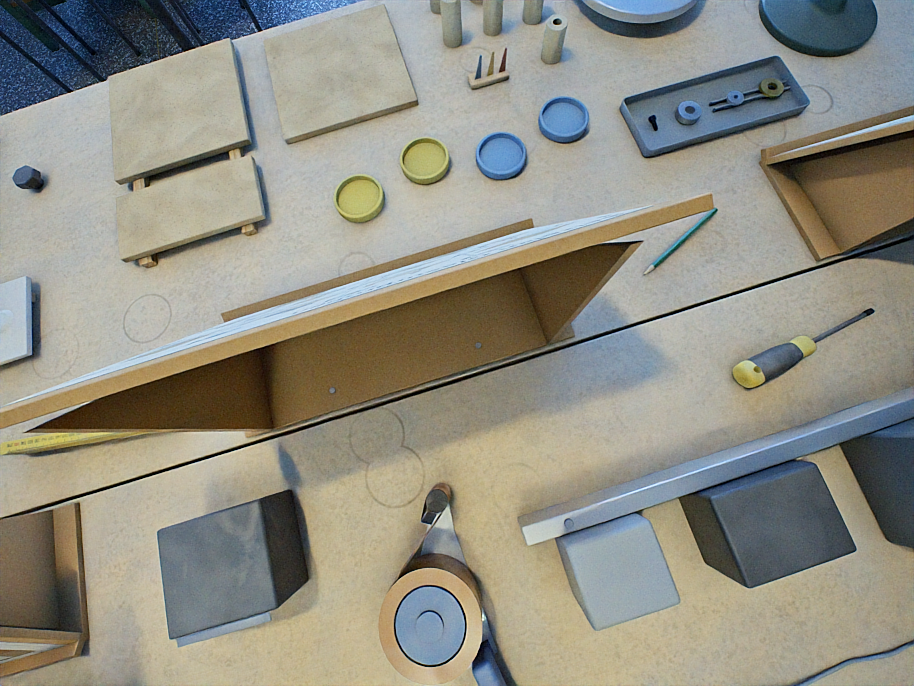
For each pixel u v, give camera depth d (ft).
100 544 1.531
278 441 1.588
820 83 1.842
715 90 1.854
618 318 1.625
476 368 1.611
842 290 1.596
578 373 1.581
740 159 1.768
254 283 1.765
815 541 1.171
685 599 1.367
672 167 1.778
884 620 1.311
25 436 1.658
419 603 1.259
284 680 1.381
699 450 1.483
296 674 1.384
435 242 1.759
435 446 1.547
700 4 1.999
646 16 1.850
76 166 1.991
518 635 1.373
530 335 1.604
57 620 1.442
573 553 1.191
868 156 1.403
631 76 1.913
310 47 2.032
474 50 2.009
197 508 1.543
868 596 1.332
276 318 0.787
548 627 1.373
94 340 1.746
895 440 1.236
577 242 0.649
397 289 0.642
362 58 1.991
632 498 1.308
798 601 1.343
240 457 1.582
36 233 1.907
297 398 1.599
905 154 1.293
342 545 1.479
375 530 1.485
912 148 1.269
